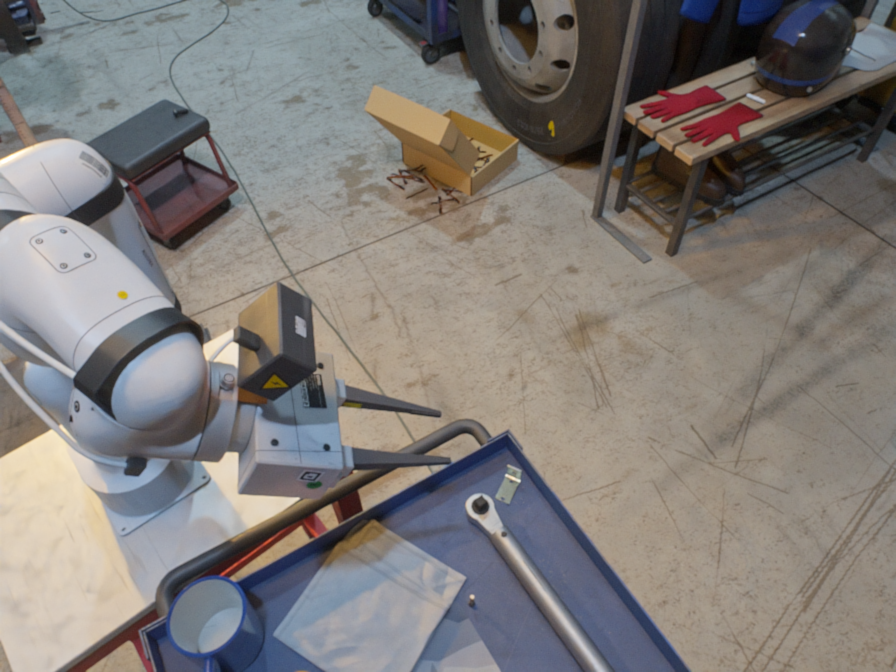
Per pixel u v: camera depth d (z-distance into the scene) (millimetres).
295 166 2748
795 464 1843
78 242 439
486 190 2630
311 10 3650
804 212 2518
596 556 803
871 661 1521
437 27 3071
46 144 592
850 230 2450
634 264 2353
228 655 694
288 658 756
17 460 934
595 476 1828
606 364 2073
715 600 1612
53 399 698
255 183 2679
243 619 692
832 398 1980
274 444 491
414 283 2309
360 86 3139
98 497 856
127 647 1563
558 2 2240
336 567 817
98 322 420
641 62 2186
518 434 1917
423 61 3237
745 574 1651
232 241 2460
